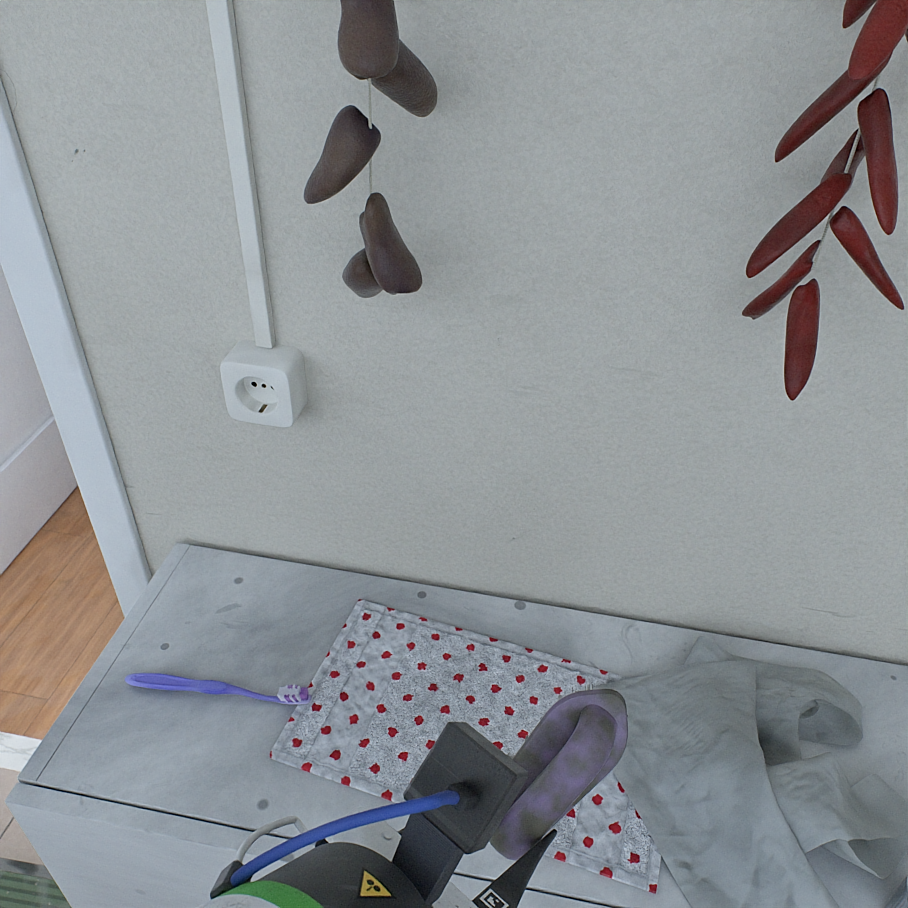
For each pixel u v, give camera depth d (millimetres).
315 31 562
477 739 373
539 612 855
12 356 1955
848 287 604
